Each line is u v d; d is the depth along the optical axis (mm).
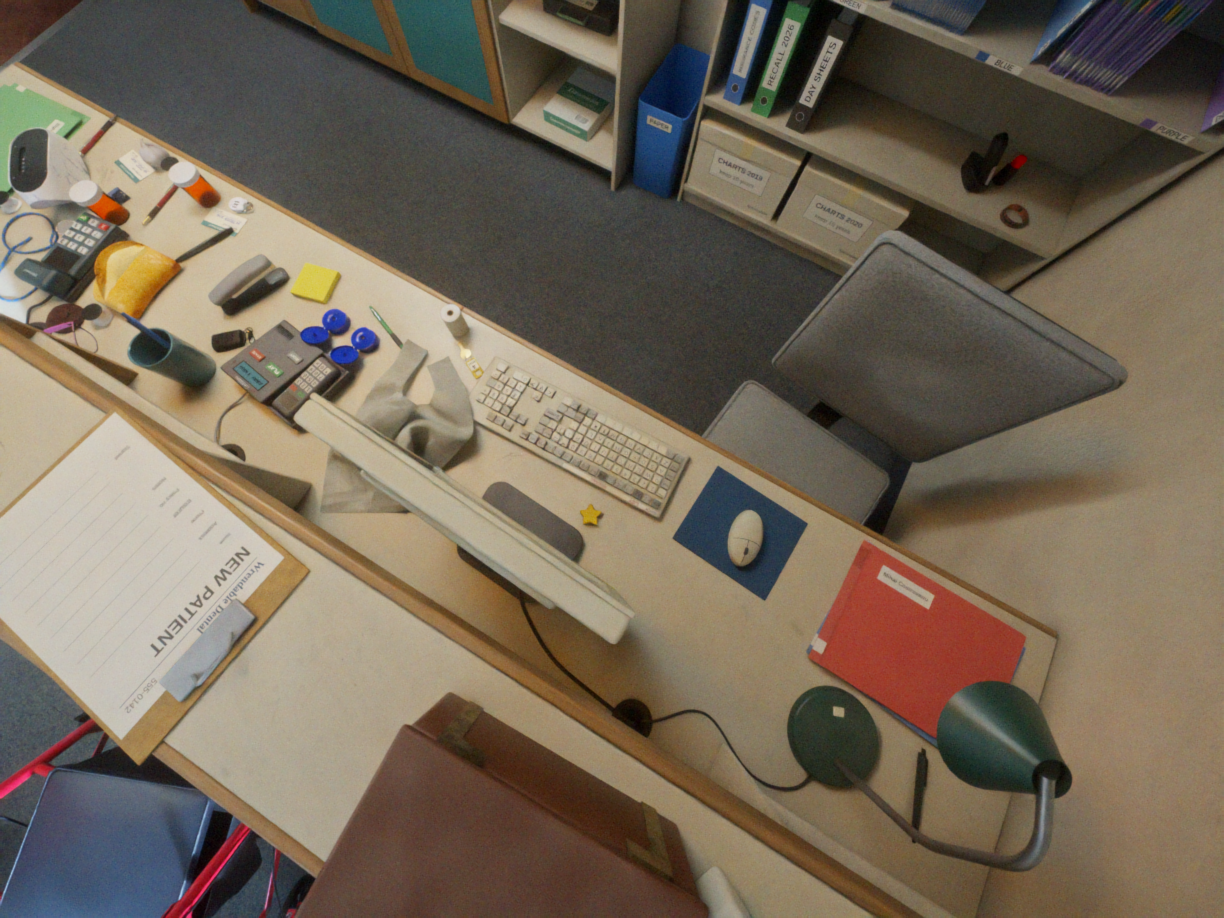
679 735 733
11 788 918
